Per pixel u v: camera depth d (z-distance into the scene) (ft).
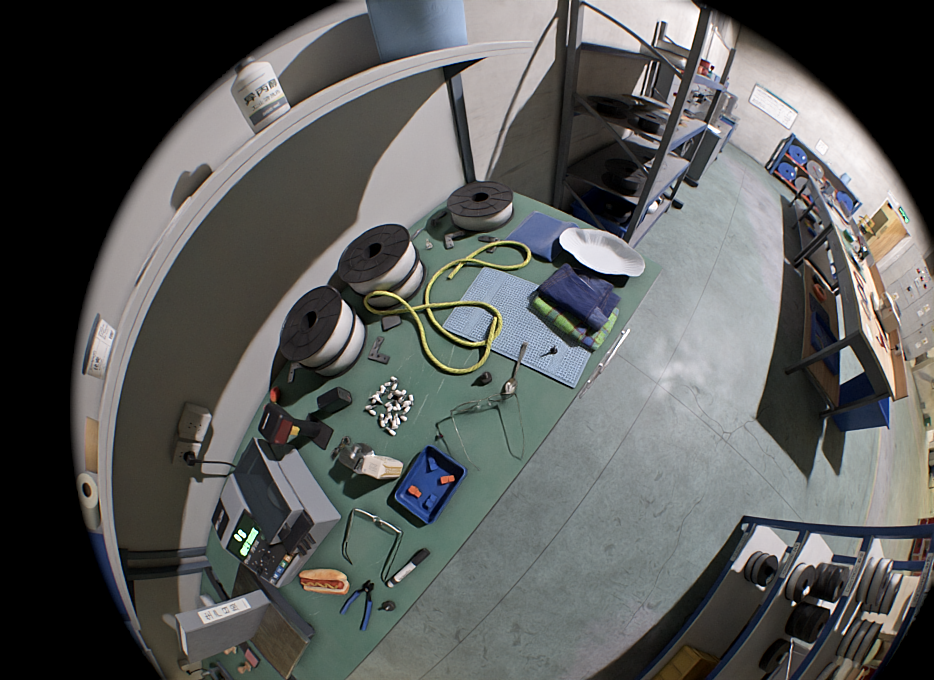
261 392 1.950
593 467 4.545
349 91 0.443
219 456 1.670
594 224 4.679
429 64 0.537
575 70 1.607
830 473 4.270
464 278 2.166
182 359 0.965
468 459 1.851
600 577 4.126
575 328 1.957
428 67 0.555
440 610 4.011
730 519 4.242
